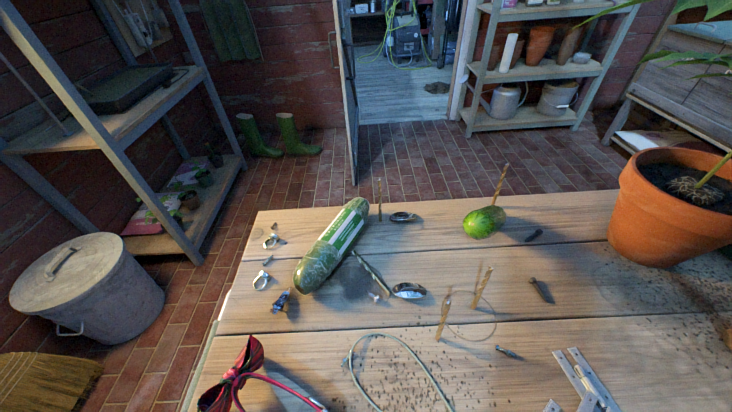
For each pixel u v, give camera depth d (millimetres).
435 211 542
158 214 1303
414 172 2104
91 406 1114
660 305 384
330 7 2049
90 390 1156
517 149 2242
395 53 3977
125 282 1191
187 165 2099
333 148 2434
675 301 387
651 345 348
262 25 2116
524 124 2335
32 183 1164
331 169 2206
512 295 408
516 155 2181
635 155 407
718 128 1471
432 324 387
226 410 315
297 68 2330
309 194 1993
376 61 4139
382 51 4501
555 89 2229
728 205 353
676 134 1930
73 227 1344
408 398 324
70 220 1316
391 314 398
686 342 348
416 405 318
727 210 350
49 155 1259
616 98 2569
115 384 1170
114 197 1568
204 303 1417
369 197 1927
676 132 1949
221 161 2042
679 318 369
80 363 1125
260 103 2525
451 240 488
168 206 1678
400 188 1978
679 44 1638
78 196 1374
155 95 1395
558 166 2049
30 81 1203
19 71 1167
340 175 2134
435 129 2558
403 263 460
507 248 469
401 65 3936
